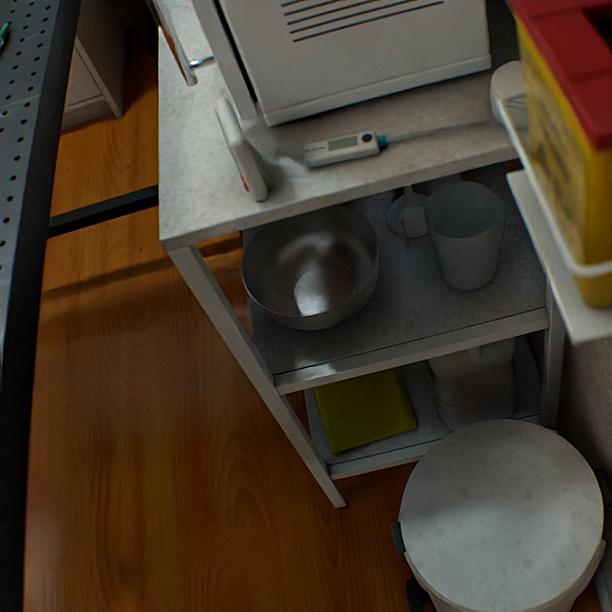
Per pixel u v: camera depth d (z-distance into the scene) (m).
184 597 1.331
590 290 0.427
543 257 0.475
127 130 2.094
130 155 2.030
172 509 1.434
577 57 0.338
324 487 1.254
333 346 0.976
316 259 1.049
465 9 0.651
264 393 0.966
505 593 0.845
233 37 0.650
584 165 0.347
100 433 1.568
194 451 1.492
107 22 2.185
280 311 1.007
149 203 1.615
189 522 1.411
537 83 0.392
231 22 0.634
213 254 1.758
